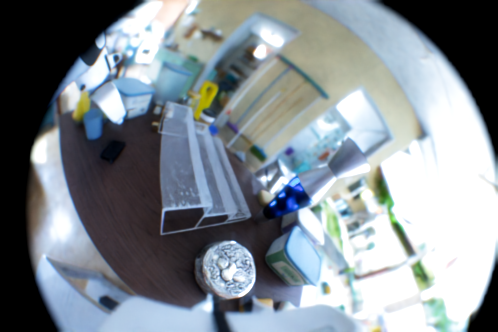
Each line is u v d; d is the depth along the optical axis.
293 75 1.063
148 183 0.238
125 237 0.160
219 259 0.230
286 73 1.068
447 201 0.679
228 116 1.569
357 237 4.627
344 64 0.745
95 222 0.116
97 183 0.133
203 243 0.282
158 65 0.849
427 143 0.686
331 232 3.469
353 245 4.890
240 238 0.364
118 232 0.151
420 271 2.136
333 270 2.513
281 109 1.397
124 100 0.160
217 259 0.228
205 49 0.931
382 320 0.699
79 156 0.090
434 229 1.132
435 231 1.130
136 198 0.204
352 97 1.621
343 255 3.529
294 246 0.348
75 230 0.260
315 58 0.823
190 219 0.286
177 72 0.245
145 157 0.251
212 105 2.424
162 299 0.160
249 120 1.605
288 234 0.391
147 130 0.277
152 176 0.252
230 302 0.248
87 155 0.111
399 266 1.978
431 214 1.098
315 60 0.842
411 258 1.785
